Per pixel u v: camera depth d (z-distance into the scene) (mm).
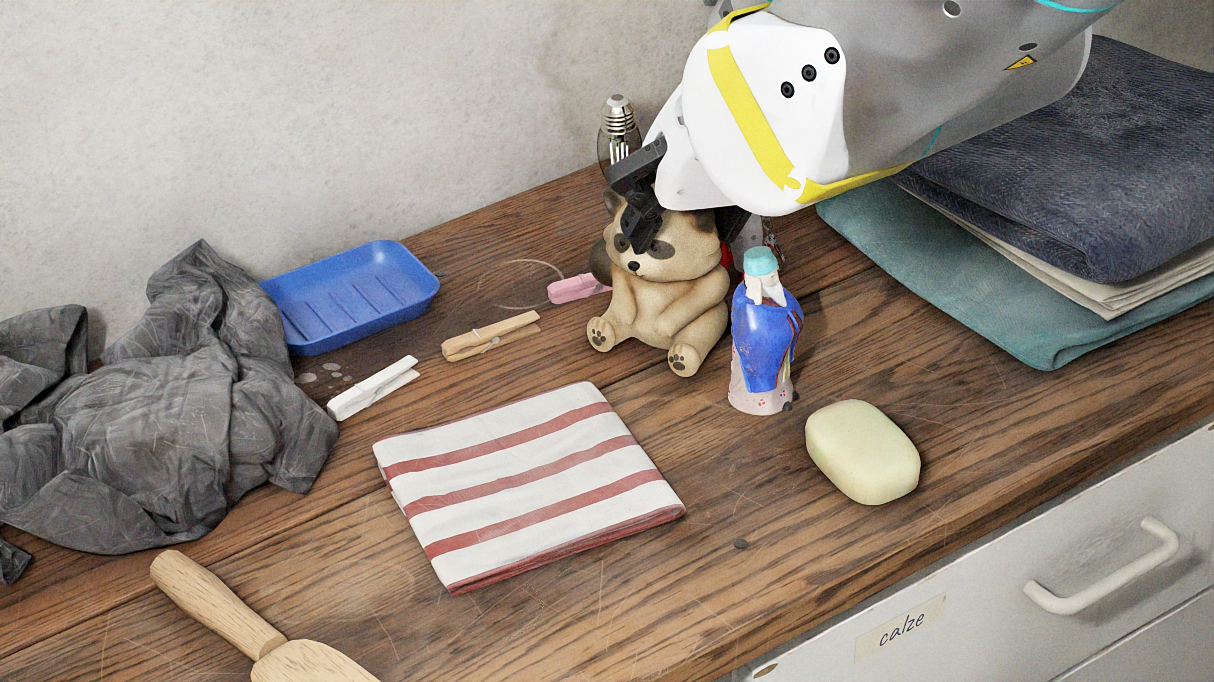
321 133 1475
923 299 1455
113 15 1336
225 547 1276
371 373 1414
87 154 1375
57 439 1259
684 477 1311
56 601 1244
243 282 1360
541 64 1559
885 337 1421
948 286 1443
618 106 1520
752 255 1306
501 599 1228
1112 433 1328
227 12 1383
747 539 1261
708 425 1352
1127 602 1467
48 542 1288
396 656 1194
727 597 1221
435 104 1520
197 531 1283
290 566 1260
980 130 1061
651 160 1266
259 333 1328
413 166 1537
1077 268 1357
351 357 1430
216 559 1271
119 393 1262
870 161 989
